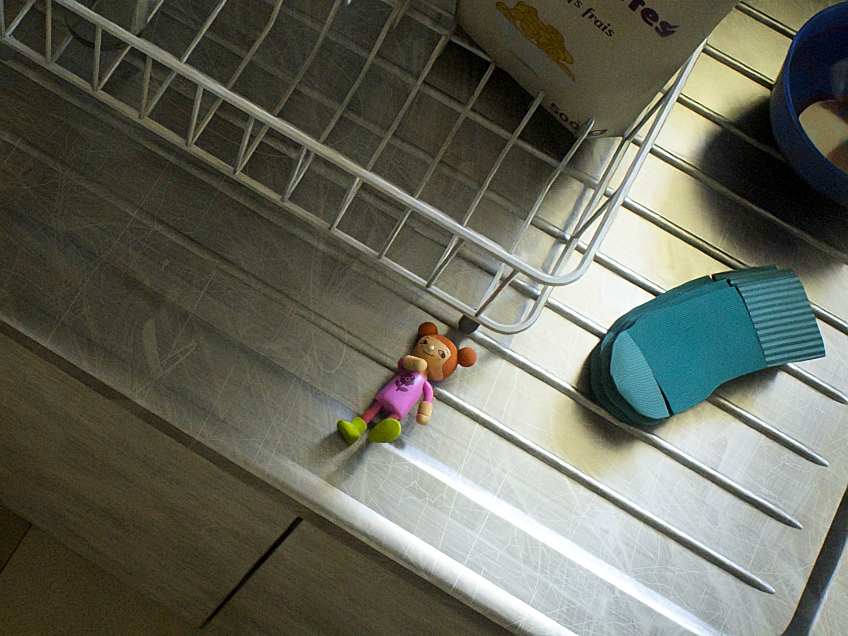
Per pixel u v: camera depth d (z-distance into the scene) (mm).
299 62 927
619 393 838
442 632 981
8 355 994
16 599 1644
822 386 881
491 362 868
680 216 916
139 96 908
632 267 900
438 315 873
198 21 927
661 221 910
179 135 901
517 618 808
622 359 843
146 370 839
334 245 883
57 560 1664
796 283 871
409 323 872
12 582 1651
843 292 908
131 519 1242
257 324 862
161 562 1335
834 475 865
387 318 872
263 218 887
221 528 1082
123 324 847
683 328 853
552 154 920
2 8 851
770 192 928
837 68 940
